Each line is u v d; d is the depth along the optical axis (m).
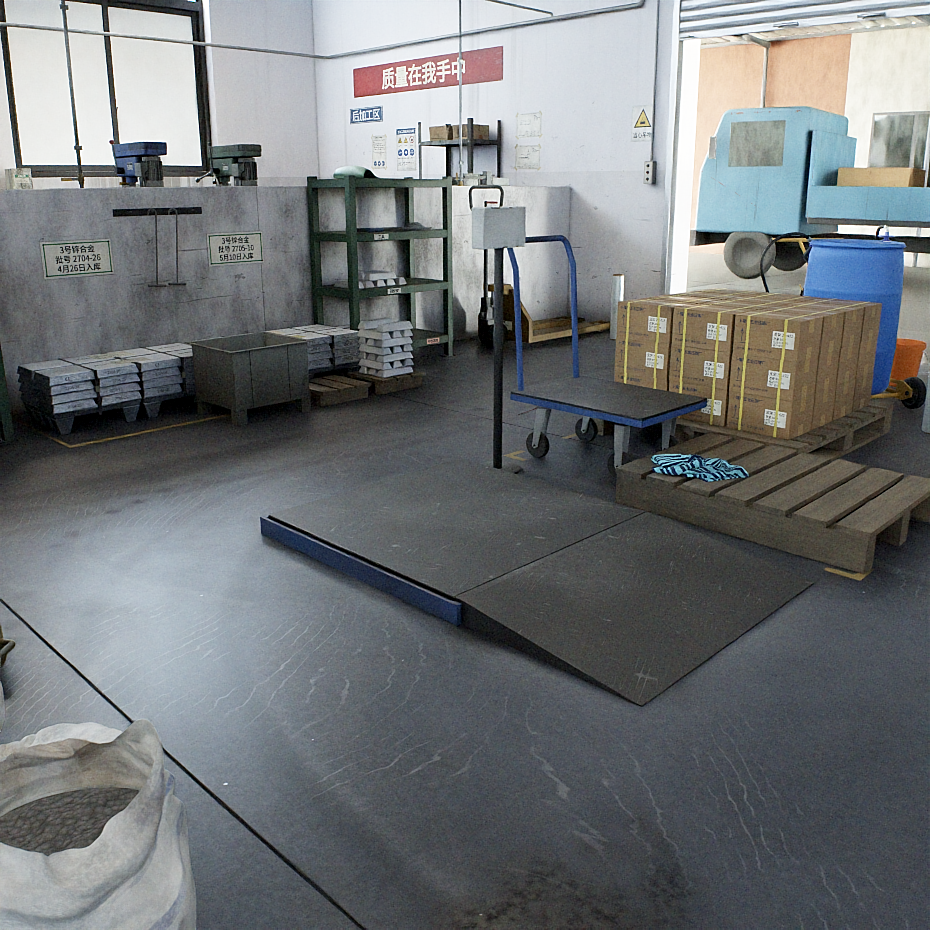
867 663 2.237
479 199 6.959
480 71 8.146
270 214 5.653
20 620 2.476
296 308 5.948
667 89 6.865
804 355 3.688
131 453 4.059
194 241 5.317
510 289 6.772
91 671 2.204
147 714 2.023
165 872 1.189
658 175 7.090
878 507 2.935
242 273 5.599
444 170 8.749
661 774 1.816
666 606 2.495
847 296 4.670
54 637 2.372
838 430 3.927
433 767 1.842
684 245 7.253
